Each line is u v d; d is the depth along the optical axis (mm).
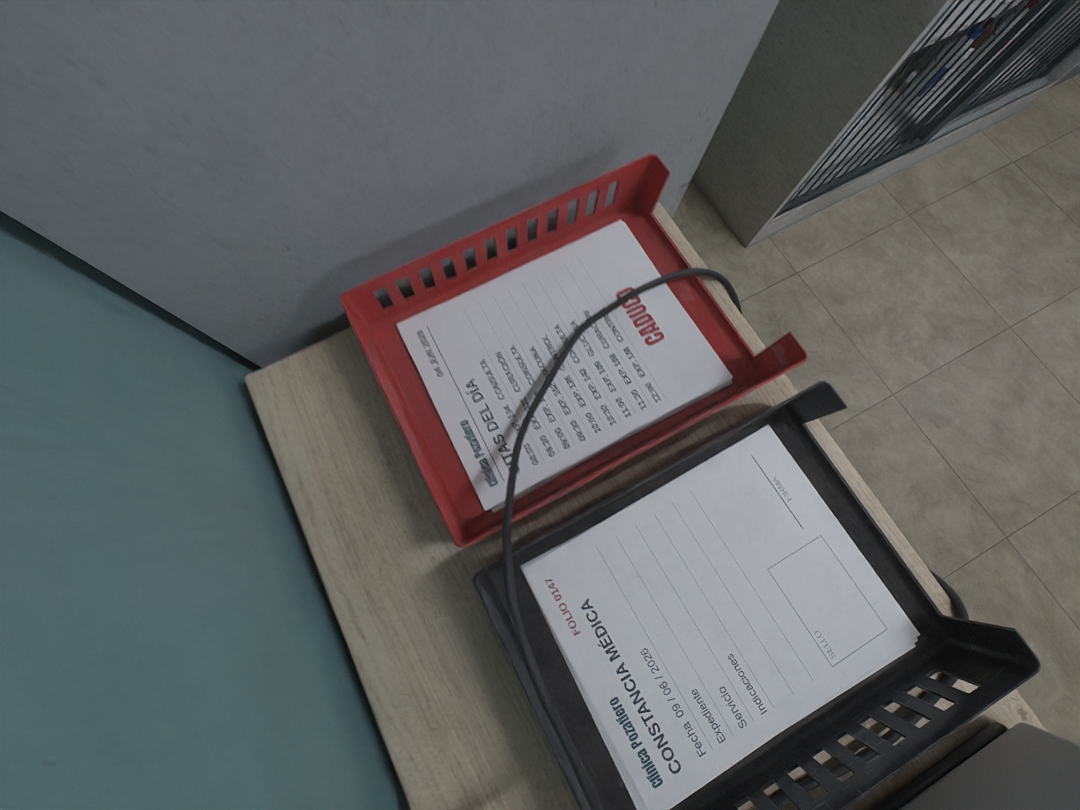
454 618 365
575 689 348
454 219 417
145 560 236
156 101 228
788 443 399
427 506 389
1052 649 1030
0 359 214
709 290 444
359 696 373
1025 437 1162
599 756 336
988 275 1289
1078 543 1091
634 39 336
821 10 851
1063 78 1448
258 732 252
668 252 451
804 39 902
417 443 365
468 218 425
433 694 351
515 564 372
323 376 421
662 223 465
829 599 362
